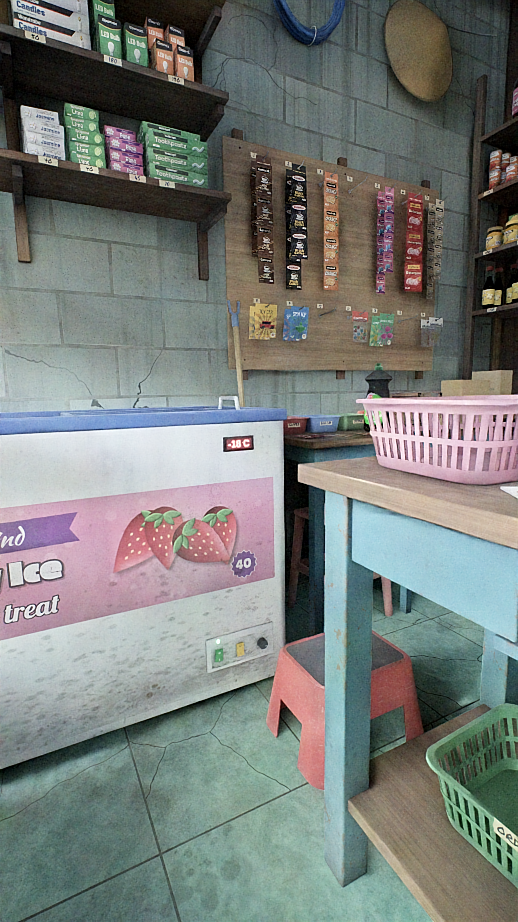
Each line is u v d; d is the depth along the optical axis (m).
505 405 0.526
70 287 1.515
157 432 1.086
